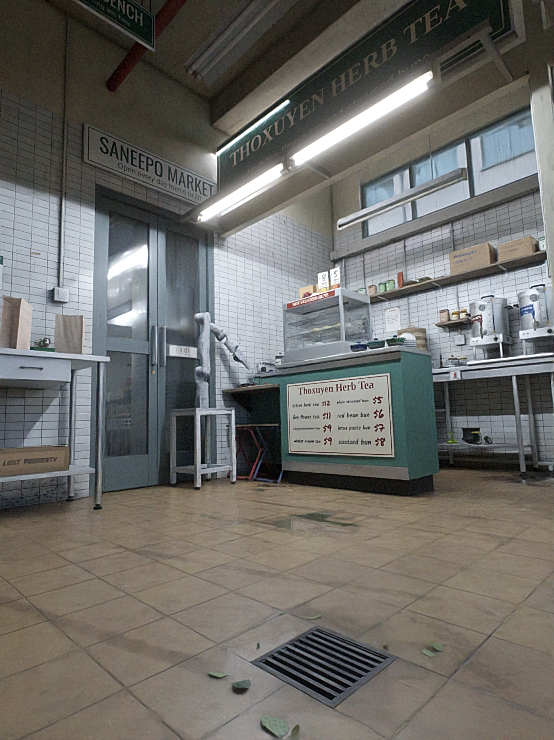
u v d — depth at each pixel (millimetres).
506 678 752
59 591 1215
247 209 3617
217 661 834
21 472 2242
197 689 748
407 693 720
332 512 2141
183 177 3648
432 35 2469
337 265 5064
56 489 2724
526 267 3633
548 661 800
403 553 1461
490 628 930
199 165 3813
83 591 1210
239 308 3971
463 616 989
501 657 818
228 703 708
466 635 904
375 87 2727
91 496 2856
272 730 639
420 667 793
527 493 2492
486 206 3850
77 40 3133
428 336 4212
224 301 3853
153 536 1784
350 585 1194
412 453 2534
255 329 4086
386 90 2197
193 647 889
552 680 743
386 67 2678
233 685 756
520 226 3686
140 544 1670
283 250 4485
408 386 2584
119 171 3236
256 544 1622
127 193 3289
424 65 2054
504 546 1505
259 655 851
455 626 944
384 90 2206
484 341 3548
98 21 3162
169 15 2686
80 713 694
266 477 3561
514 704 684
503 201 3769
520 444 3230
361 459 2708
